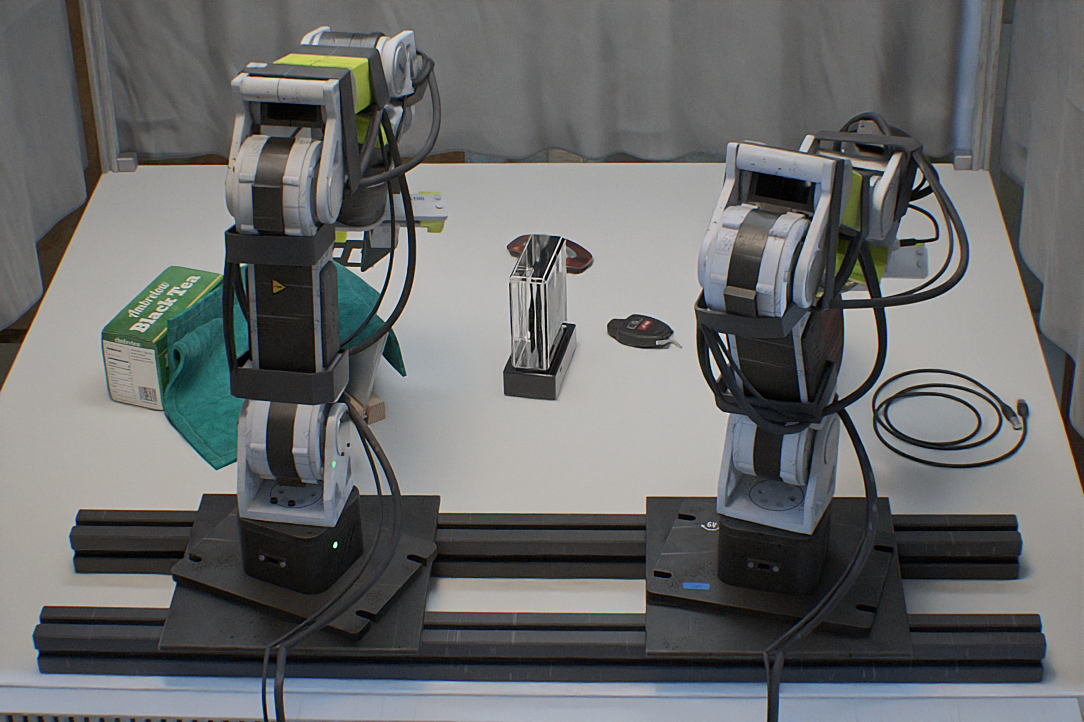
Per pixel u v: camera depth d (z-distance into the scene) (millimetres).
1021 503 1872
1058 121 2101
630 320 2125
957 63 2389
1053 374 3271
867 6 2347
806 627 1608
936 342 2103
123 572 1818
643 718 1653
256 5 2392
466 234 2315
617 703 1669
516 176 2428
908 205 1731
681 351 2101
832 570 1710
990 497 1881
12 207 2145
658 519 1790
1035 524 1845
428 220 1900
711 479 1917
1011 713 1644
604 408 2019
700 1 2366
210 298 2066
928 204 2348
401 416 2016
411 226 1758
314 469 1658
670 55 2384
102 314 2191
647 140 2442
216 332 2062
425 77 1804
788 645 1614
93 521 1821
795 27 2370
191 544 1776
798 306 1499
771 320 1490
